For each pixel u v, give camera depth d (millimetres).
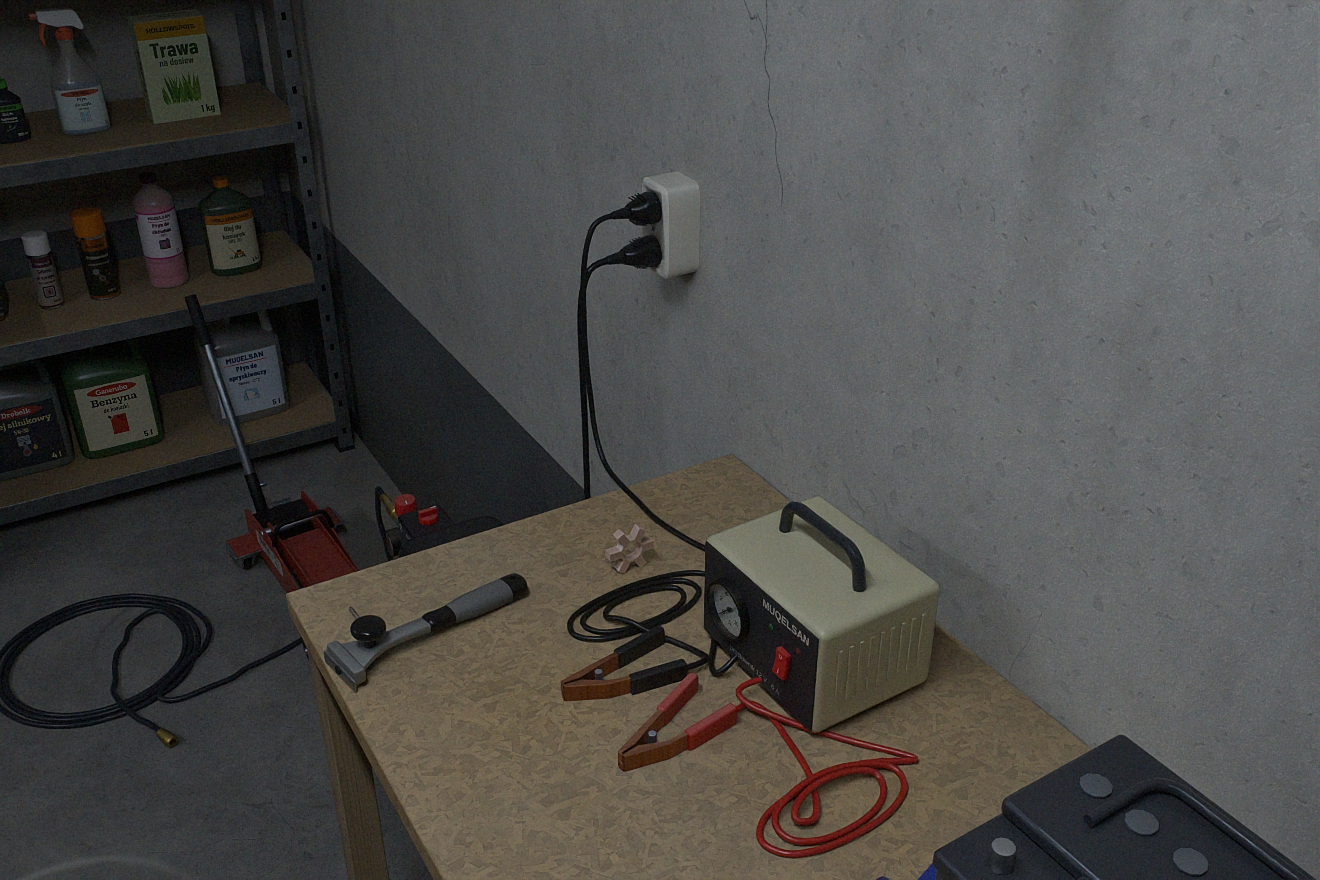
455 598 1354
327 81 2707
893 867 1054
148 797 2240
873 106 1205
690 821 1095
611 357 1849
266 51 3055
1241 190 891
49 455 2957
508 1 1836
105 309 2848
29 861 2121
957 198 1139
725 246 1499
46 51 2821
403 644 1291
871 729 1190
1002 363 1144
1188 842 832
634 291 1731
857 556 1151
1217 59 881
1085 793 867
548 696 1226
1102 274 1018
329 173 2879
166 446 3066
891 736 1182
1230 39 869
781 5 1287
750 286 1474
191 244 3165
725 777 1138
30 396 2877
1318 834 979
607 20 1601
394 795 1128
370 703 1217
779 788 1127
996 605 1240
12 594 2725
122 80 2923
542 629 1311
